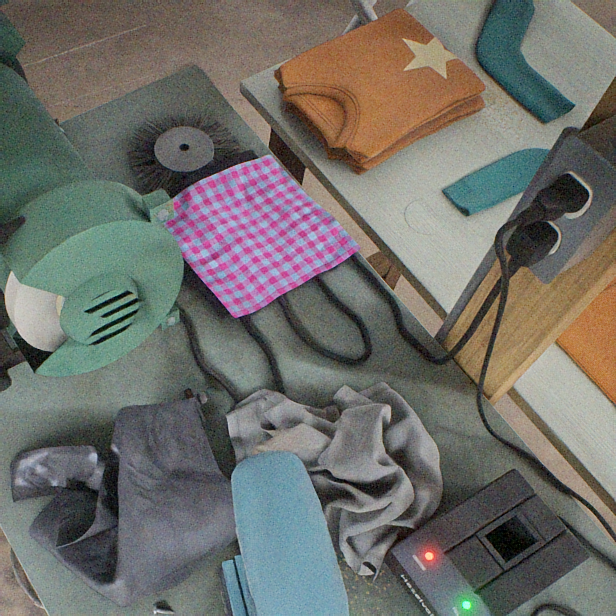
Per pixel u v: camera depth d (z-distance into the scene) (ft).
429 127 2.950
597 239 1.578
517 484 1.976
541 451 5.346
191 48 6.973
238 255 2.505
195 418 2.130
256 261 2.486
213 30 7.074
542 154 2.966
